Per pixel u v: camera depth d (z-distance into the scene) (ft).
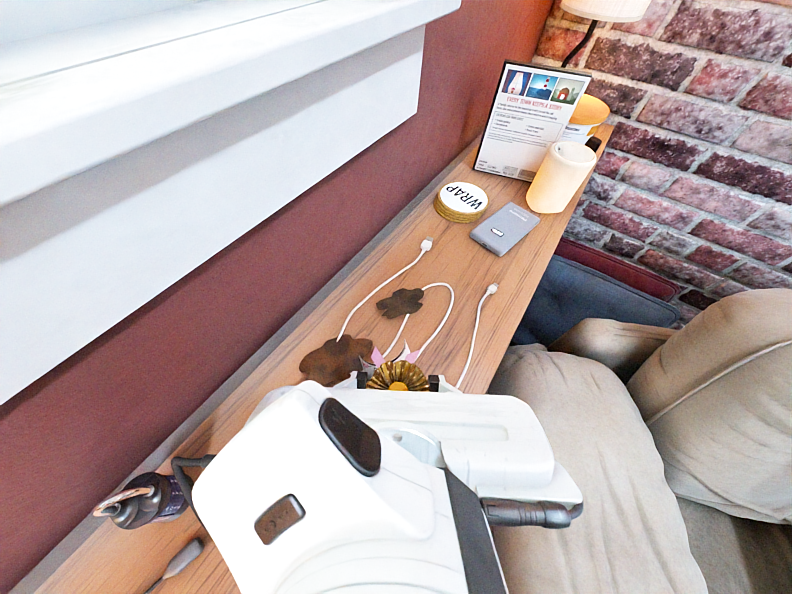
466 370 1.193
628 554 1.211
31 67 0.429
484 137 1.812
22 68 0.426
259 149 0.700
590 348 1.989
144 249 0.595
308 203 1.032
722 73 1.970
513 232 1.599
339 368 1.159
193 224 0.655
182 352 0.890
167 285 0.676
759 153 2.123
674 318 2.884
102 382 0.725
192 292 0.813
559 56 2.379
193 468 0.966
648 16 1.986
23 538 0.755
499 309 1.368
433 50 1.207
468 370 1.194
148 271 0.624
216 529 0.347
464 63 1.495
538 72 1.479
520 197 1.856
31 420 0.633
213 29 0.560
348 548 0.297
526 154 1.811
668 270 3.023
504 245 1.540
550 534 1.271
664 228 2.802
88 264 0.528
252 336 1.143
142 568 0.826
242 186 0.711
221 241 0.739
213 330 0.952
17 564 0.778
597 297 3.073
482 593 0.277
